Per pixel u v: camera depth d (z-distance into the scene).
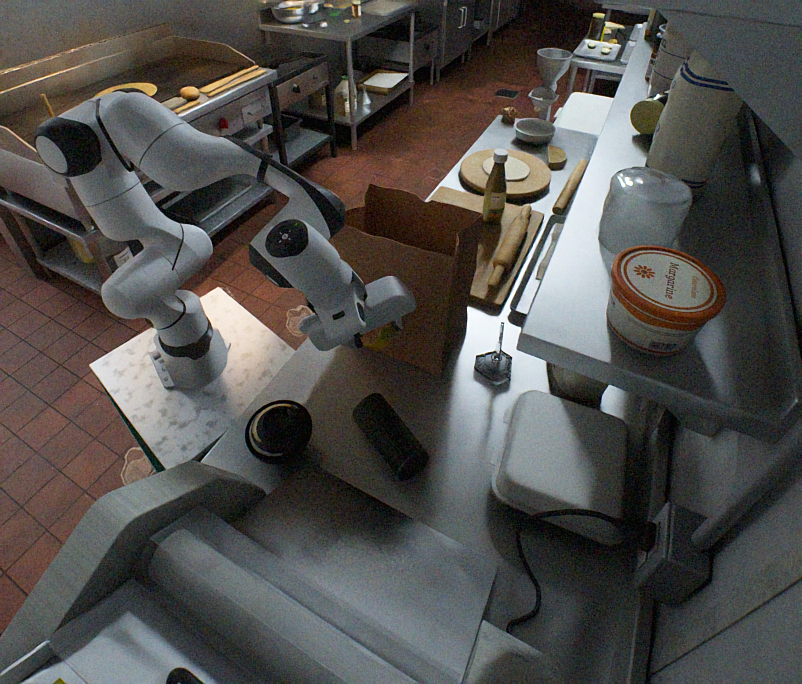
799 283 0.533
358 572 0.666
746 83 0.413
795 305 0.526
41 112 2.201
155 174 0.765
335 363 1.085
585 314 0.570
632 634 0.609
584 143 1.959
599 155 0.890
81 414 1.937
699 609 0.510
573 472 0.803
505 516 0.820
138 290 0.933
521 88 4.881
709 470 0.621
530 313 0.572
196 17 3.051
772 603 0.383
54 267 2.456
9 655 0.439
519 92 4.783
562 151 1.844
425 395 1.017
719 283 0.503
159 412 1.109
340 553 0.691
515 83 4.996
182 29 2.984
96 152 0.771
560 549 0.776
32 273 2.581
